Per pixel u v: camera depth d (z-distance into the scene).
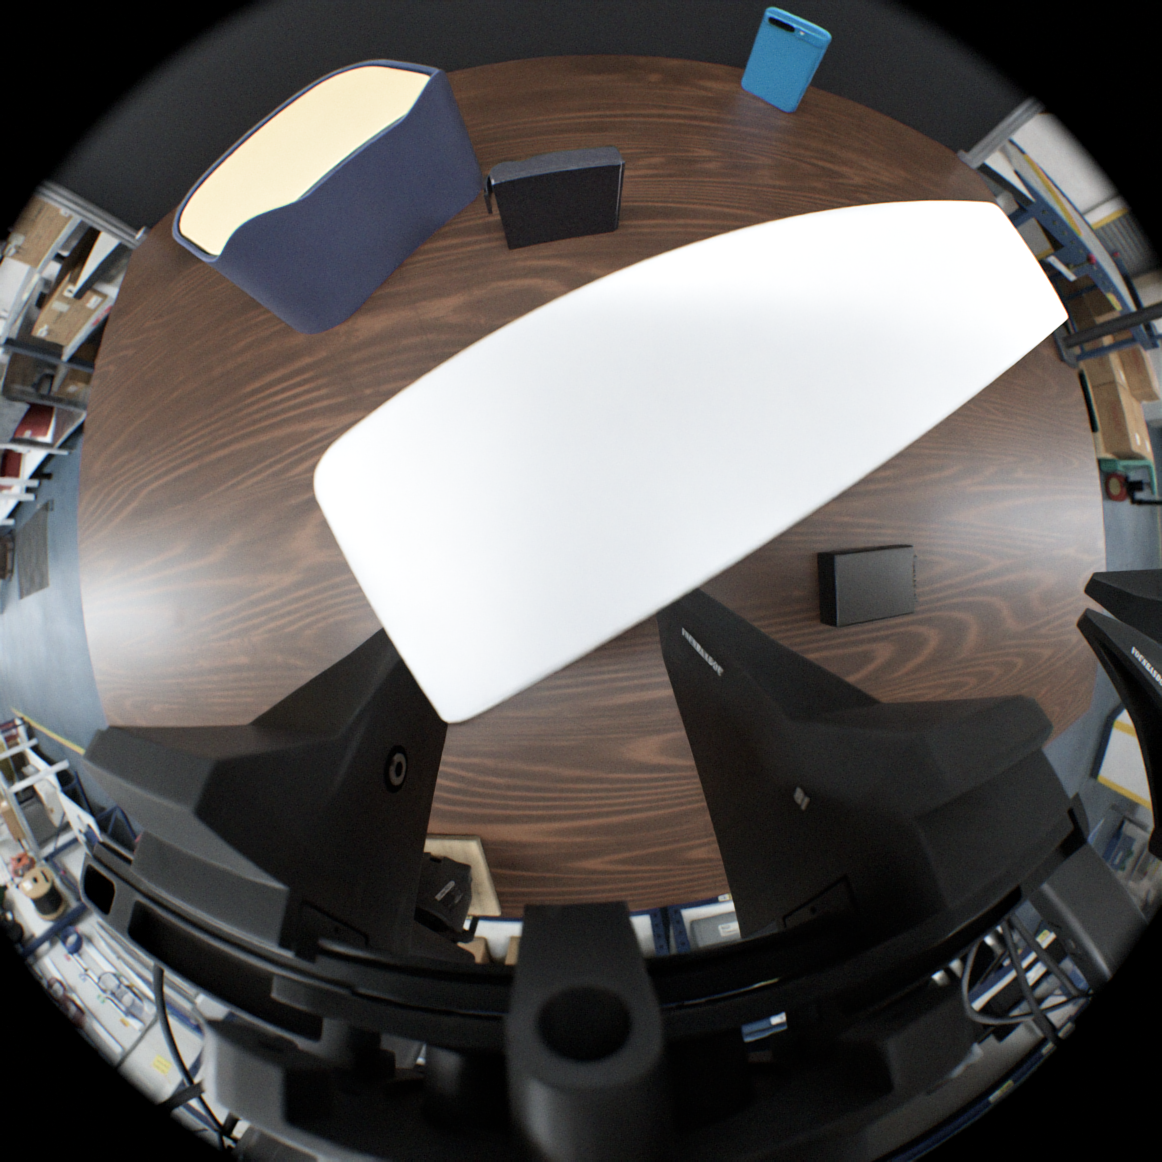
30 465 0.983
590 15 0.141
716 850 0.278
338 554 0.264
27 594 1.251
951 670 0.264
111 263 0.285
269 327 0.251
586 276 0.246
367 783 0.053
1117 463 0.865
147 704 0.281
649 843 0.278
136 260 0.236
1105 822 1.289
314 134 0.122
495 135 0.232
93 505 0.266
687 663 0.083
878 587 0.237
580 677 0.268
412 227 0.222
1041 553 0.253
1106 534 1.093
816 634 0.263
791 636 0.264
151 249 0.236
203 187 0.114
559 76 0.220
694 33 0.159
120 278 0.360
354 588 0.266
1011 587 0.257
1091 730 1.194
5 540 1.108
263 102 0.145
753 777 0.060
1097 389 0.835
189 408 0.257
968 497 0.252
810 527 0.258
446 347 0.252
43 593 1.242
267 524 0.264
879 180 0.223
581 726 0.271
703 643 0.075
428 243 0.245
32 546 1.216
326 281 0.203
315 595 0.267
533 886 0.283
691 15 0.126
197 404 0.256
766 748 0.056
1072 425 0.237
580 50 0.204
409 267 0.247
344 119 0.123
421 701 0.073
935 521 0.255
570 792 0.275
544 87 0.223
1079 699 0.264
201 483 0.262
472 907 0.276
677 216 0.240
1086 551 0.249
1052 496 0.247
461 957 0.176
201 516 0.264
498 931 1.132
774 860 0.052
